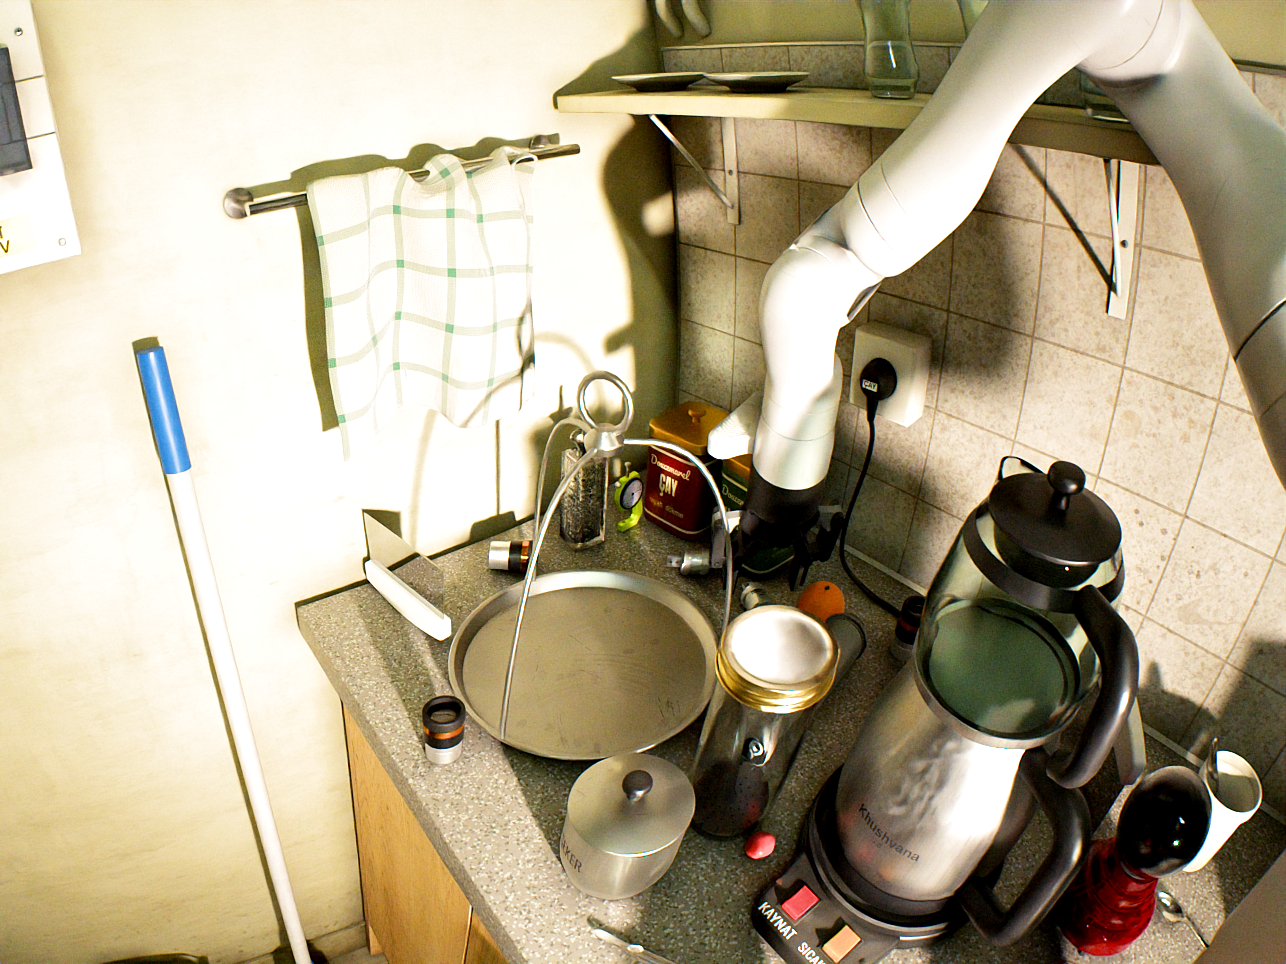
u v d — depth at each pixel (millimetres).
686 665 572
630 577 703
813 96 456
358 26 701
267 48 688
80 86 659
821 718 449
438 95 737
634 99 633
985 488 433
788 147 624
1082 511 193
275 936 1038
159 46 666
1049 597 186
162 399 695
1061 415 342
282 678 872
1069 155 299
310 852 984
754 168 682
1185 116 123
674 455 745
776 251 679
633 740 516
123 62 662
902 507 542
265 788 790
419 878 705
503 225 686
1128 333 267
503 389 729
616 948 345
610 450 538
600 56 769
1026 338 376
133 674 823
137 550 784
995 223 392
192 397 756
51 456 738
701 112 552
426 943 720
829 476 647
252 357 760
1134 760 168
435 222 664
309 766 926
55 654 794
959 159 268
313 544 831
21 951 926
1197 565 190
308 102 709
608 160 803
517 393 739
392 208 681
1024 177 351
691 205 800
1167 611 214
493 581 790
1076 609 170
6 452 726
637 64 783
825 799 356
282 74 697
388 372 746
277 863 811
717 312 797
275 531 815
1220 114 99
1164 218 218
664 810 373
